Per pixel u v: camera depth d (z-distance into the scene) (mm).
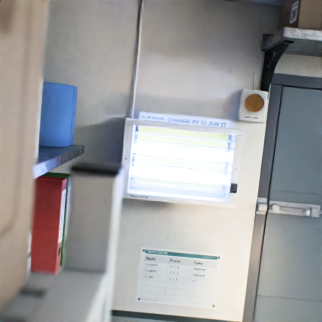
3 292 211
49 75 1603
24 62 208
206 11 1581
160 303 1686
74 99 1483
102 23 1585
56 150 1336
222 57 1597
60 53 1595
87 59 1597
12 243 218
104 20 1584
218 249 1668
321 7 1302
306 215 1594
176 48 1594
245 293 1686
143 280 1677
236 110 1616
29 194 240
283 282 1685
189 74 1603
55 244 1280
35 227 1275
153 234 1661
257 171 1639
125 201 1649
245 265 1674
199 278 1677
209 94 1610
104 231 281
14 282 228
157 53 1596
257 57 1598
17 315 215
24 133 220
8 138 196
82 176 278
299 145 1633
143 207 1651
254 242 1665
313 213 1632
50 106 1396
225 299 1687
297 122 1625
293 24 1351
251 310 1691
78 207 279
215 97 1611
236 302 1688
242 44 1593
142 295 1683
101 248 282
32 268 1287
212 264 1671
